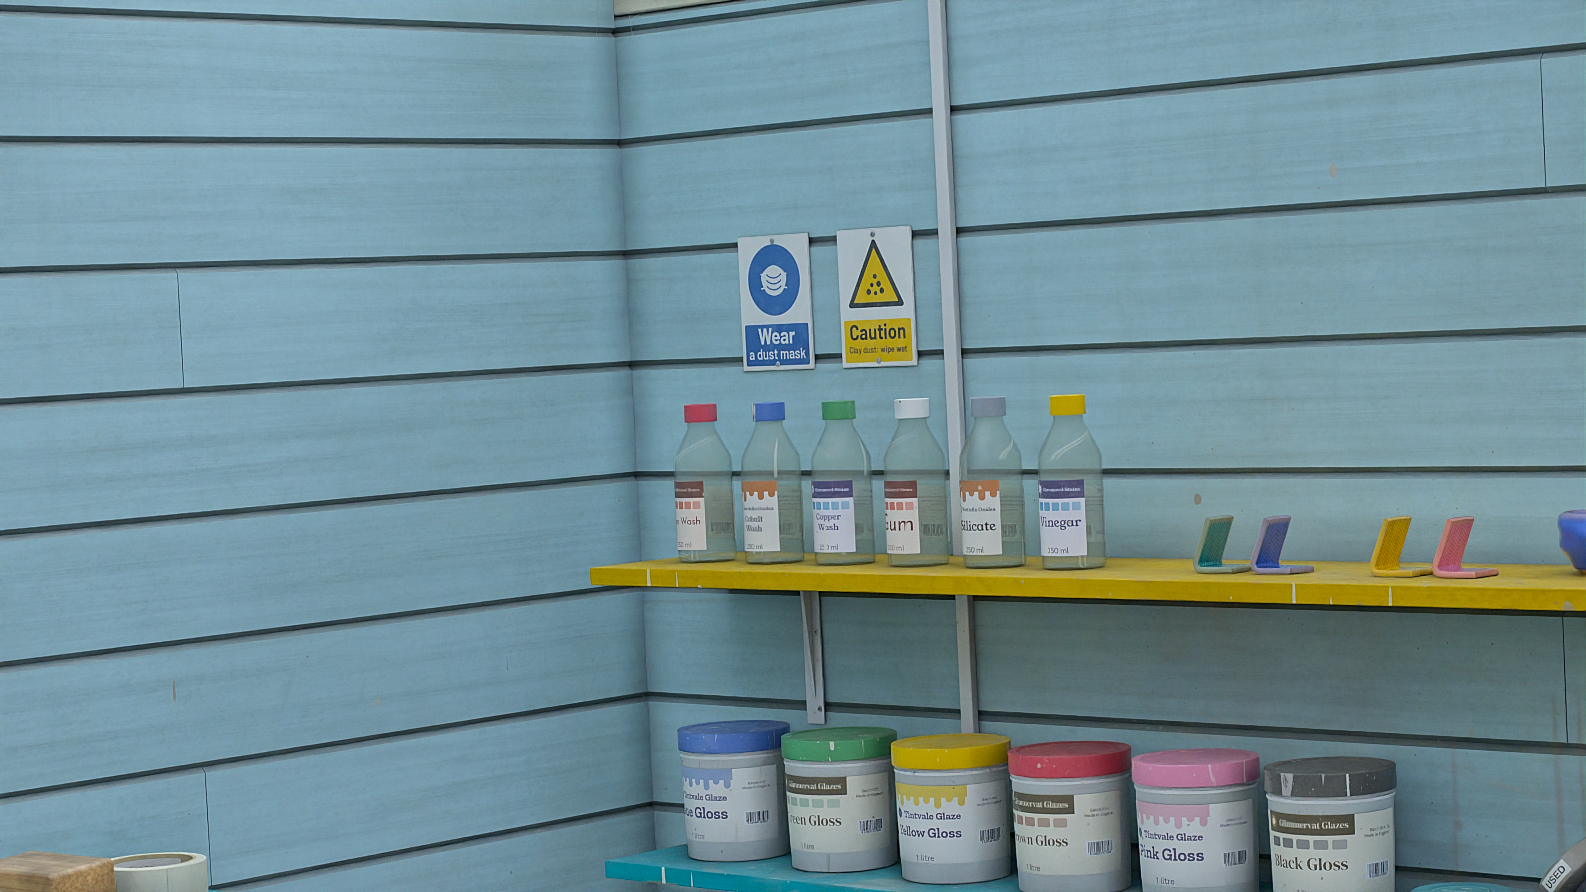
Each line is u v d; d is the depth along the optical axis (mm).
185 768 3273
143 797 3231
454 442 3520
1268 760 3165
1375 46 3038
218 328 3300
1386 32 3029
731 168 3587
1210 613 3200
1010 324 3343
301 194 3376
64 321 3170
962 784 3236
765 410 3403
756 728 3474
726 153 3590
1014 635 3364
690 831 3468
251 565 3327
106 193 3206
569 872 3633
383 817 3446
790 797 3371
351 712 3417
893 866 3365
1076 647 3312
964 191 3372
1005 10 3323
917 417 3274
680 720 3689
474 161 3543
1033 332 3324
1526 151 2940
